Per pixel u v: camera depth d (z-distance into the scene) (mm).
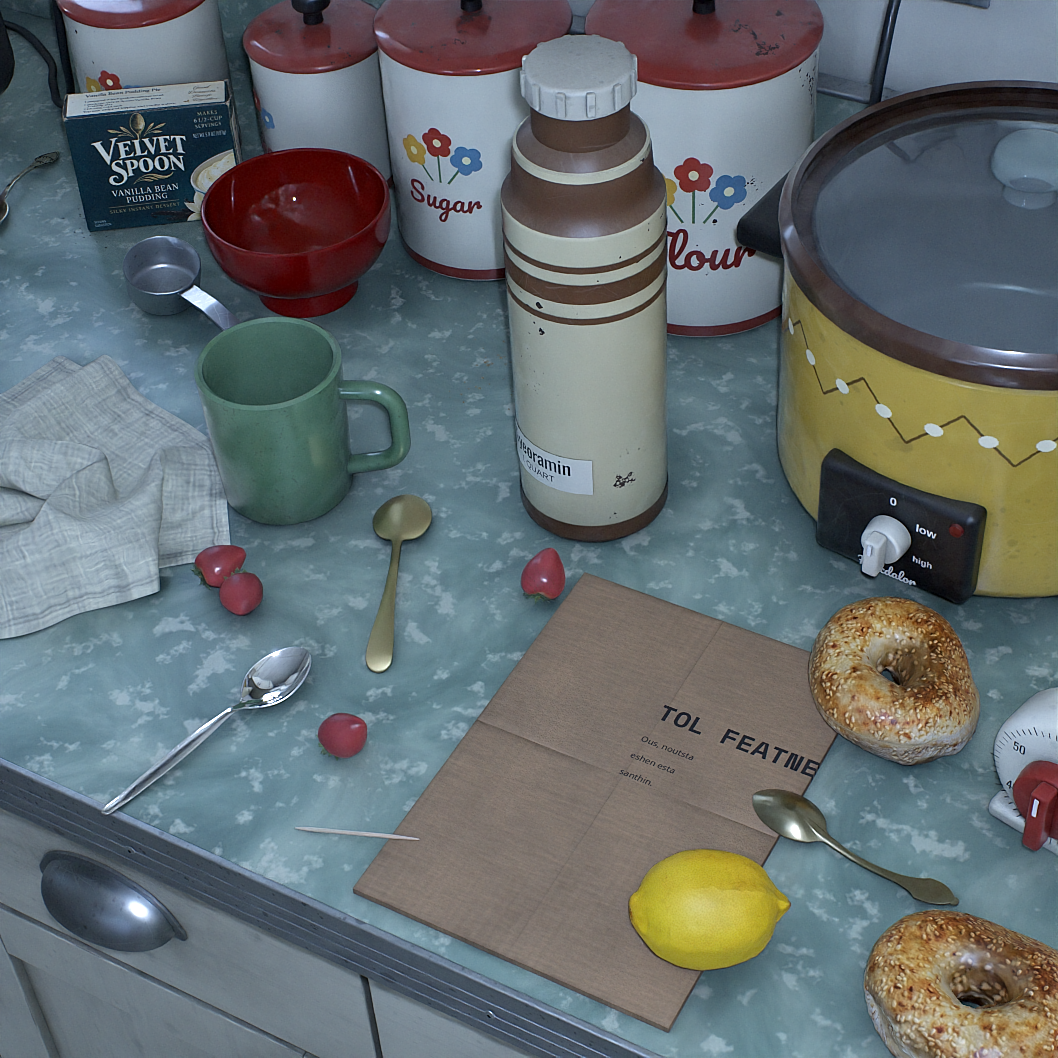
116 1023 1288
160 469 1153
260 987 1122
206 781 1019
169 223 1373
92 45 1326
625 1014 909
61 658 1086
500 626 1086
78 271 1340
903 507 1023
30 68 1532
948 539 1018
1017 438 974
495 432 1201
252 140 1444
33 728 1050
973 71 1224
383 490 1169
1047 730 913
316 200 1320
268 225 1316
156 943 1120
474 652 1073
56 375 1259
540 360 1045
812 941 931
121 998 1235
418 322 1281
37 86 1513
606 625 1077
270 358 1156
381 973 967
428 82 1209
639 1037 900
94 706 1059
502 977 926
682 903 886
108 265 1343
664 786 996
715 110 1137
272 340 1148
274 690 1059
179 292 1278
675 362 1239
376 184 1289
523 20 1222
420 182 1267
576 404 1055
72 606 1106
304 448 1111
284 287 1241
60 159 1439
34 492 1152
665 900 890
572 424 1066
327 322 1286
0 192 1412
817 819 972
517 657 1069
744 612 1084
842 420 1029
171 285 1311
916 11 1217
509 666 1065
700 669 1051
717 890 887
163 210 1364
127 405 1231
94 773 1026
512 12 1227
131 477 1186
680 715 1029
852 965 921
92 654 1087
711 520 1137
